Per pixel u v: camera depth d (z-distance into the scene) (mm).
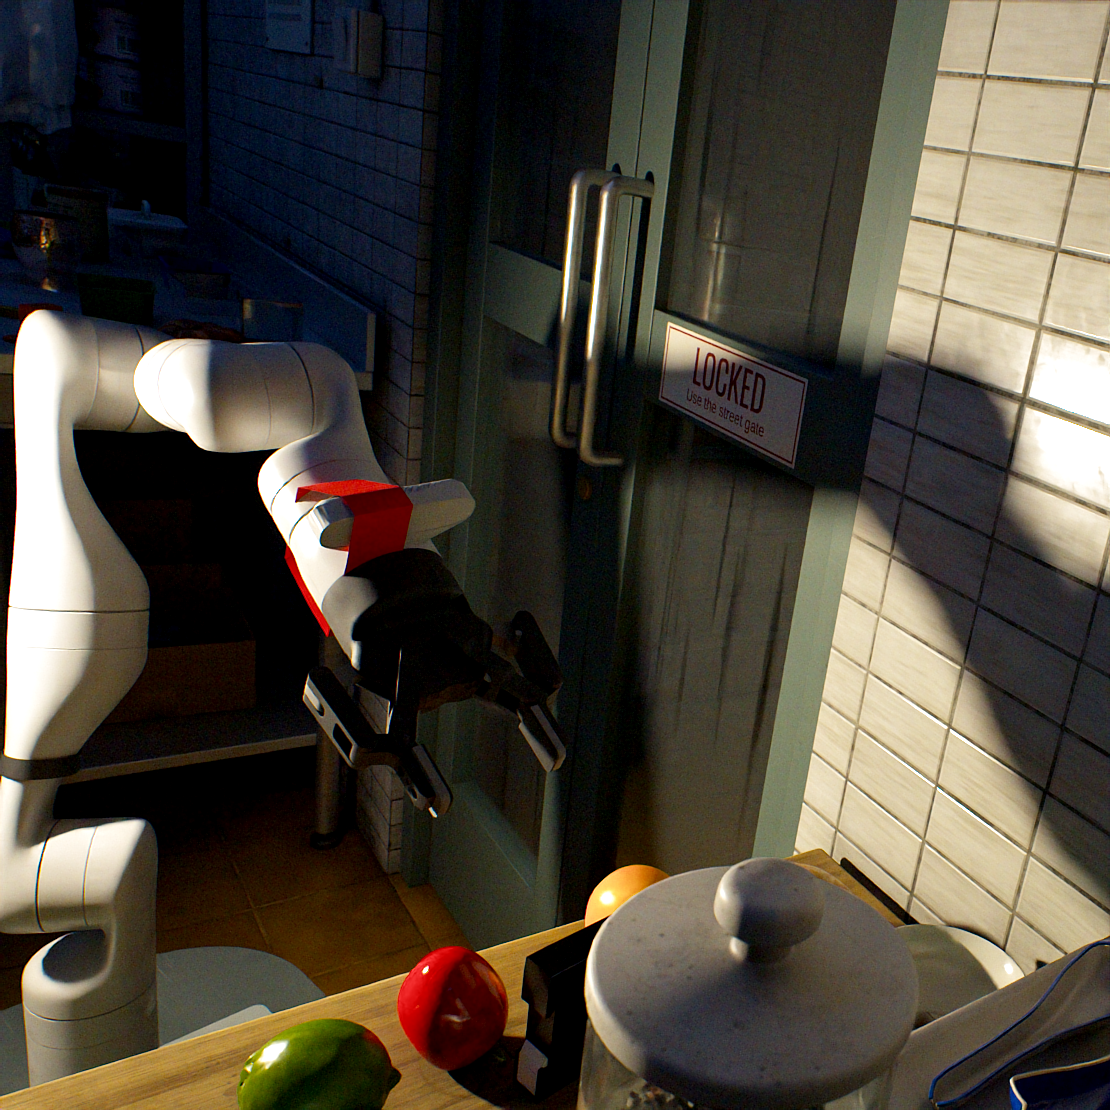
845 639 897
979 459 770
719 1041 304
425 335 1600
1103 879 716
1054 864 746
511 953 722
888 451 840
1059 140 697
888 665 859
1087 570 706
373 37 1571
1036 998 560
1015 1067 516
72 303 1686
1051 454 721
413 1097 601
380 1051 567
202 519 2595
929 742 831
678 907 355
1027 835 763
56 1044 913
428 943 1746
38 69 2195
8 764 861
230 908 1730
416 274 1561
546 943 737
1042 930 759
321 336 1813
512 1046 649
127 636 896
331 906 1781
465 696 665
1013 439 745
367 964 1678
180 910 1704
